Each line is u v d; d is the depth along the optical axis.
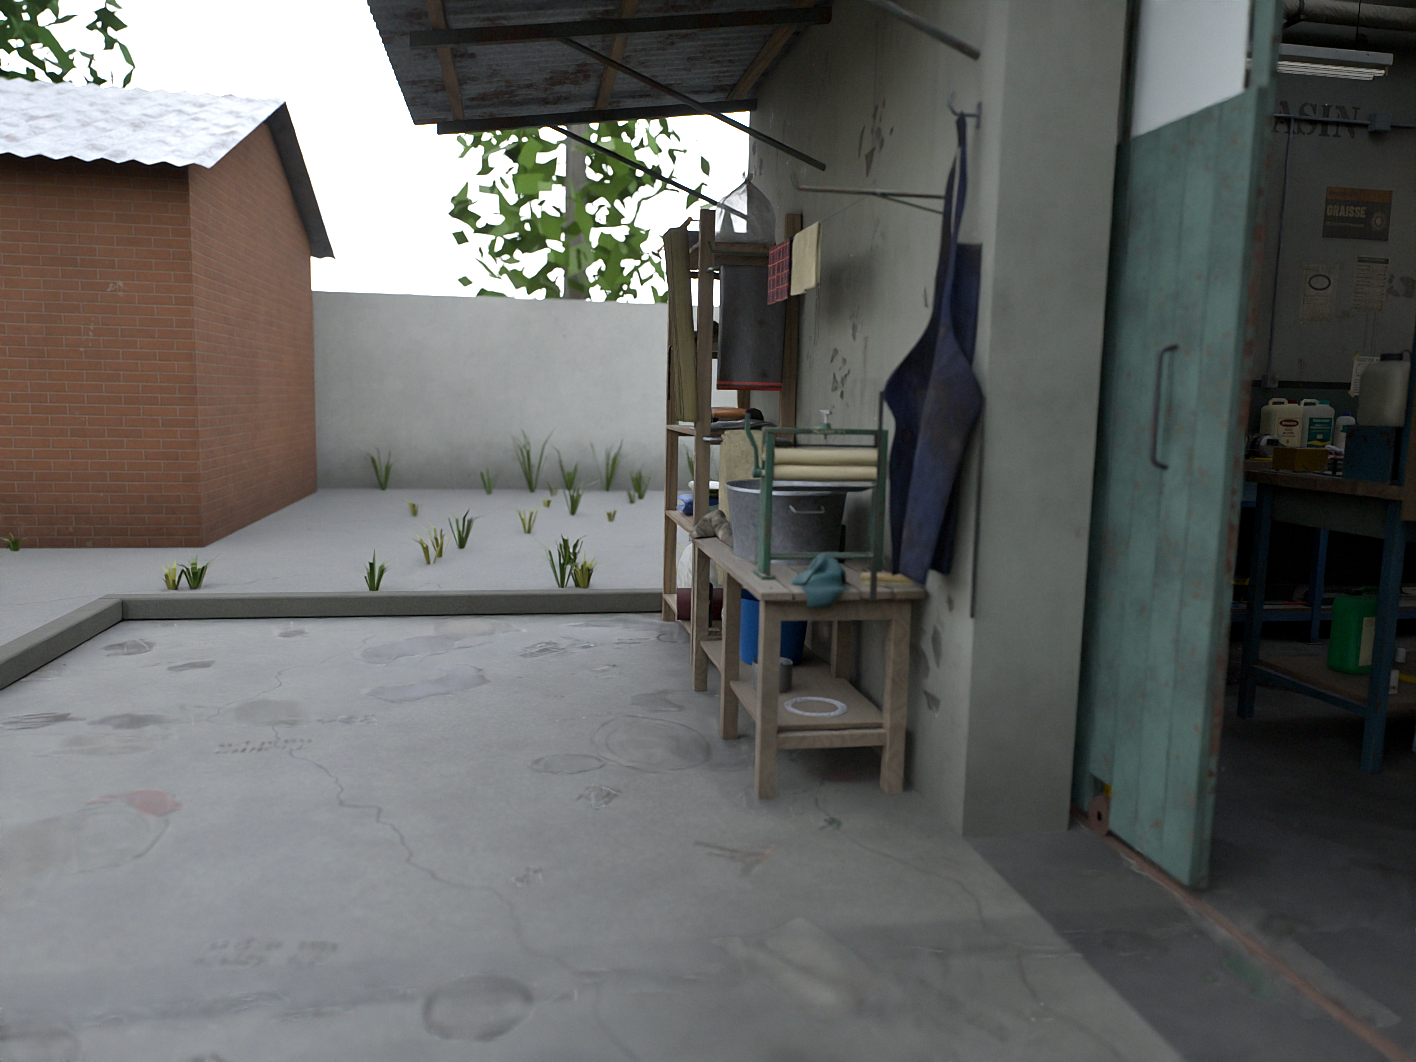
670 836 2.644
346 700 3.736
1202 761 2.306
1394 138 5.460
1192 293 2.324
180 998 1.898
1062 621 2.653
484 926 2.178
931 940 2.163
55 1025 1.810
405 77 4.186
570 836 2.631
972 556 2.615
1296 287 5.470
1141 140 2.514
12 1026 1.805
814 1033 1.836
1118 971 2.060
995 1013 1.909
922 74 2.937
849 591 2.827
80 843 2.528
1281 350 5.502
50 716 3.483
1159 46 2.458
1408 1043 1.846
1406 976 2.066
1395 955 2.145
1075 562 2.638
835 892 2.364
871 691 3.364
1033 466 2.584
